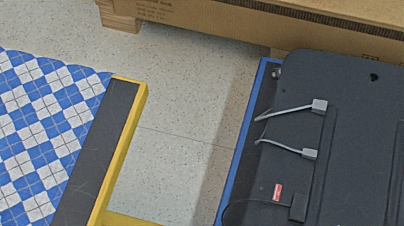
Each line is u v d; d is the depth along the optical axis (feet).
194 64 6.915
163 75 6.851
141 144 6.467
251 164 5.655
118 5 6.489
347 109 5.511
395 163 5.259
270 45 6.367
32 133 3.525
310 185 5.183
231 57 6.955
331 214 5.066
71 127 3.541
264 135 5.789
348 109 5.511
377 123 5.445
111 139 3.508
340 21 5.827
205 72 6.866
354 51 6.109
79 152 3.472
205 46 7.024
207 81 6.813
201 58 6.951
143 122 6.585
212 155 6.405
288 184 5.188
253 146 5.738
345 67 5.712
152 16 6.488
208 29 6.421
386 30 5.764
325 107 5.445
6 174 3.410
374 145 5.348
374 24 5.743
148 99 6.713
